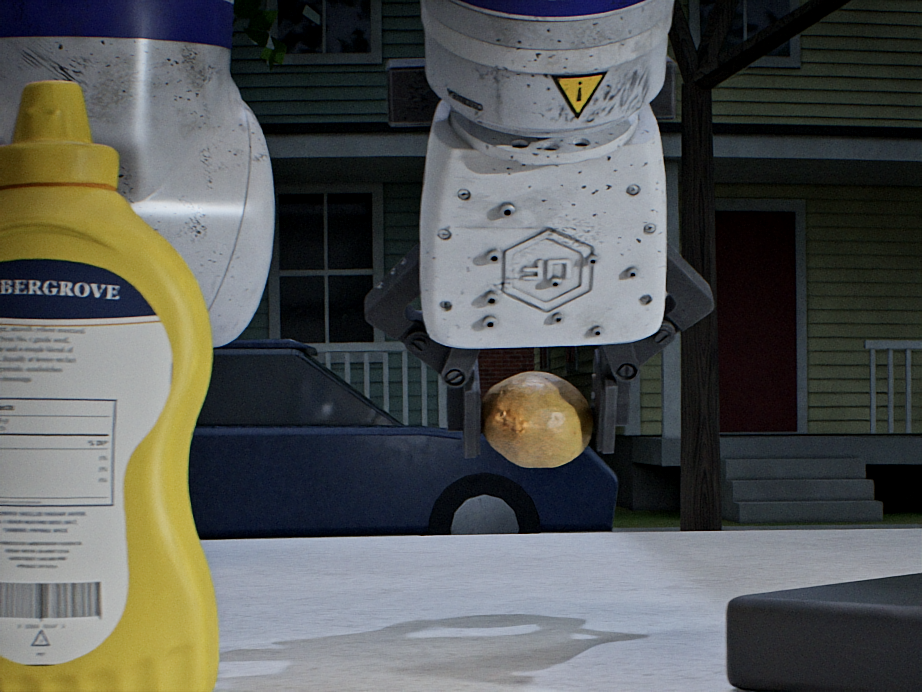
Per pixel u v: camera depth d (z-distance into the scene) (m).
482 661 0.735
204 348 0.601
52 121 0.589
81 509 0.589
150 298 0.588
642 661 0.730
